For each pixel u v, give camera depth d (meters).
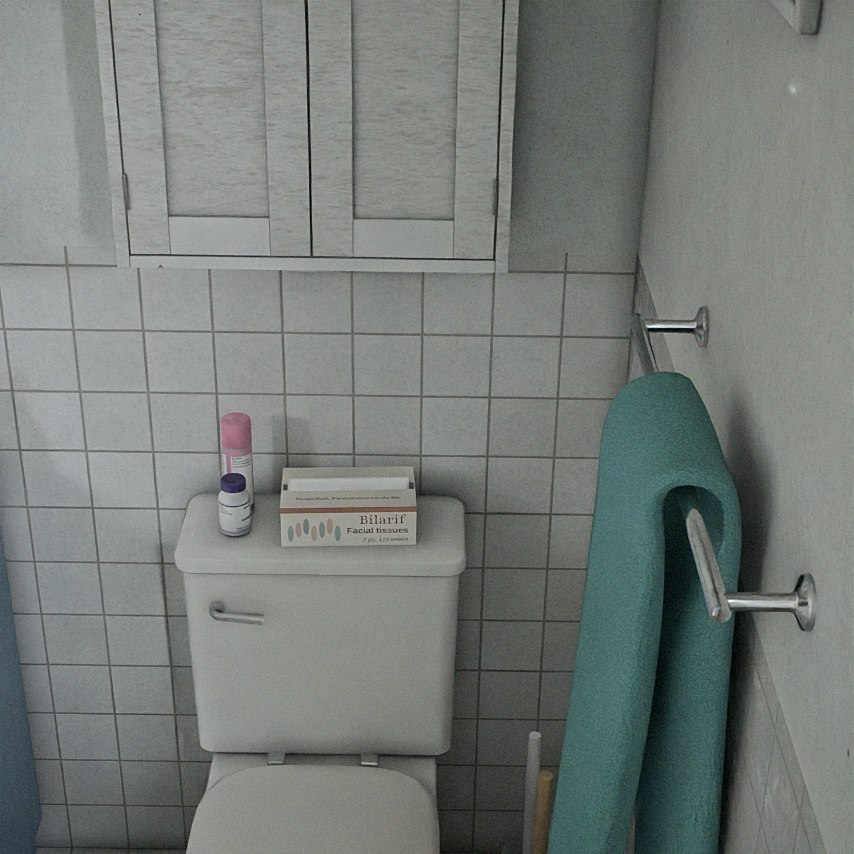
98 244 2.294
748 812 1.472
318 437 2.452
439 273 2.316
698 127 1.798
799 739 1.279
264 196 2.050
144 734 2.743
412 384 2.406
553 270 2.313
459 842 2.864
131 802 2.819
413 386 2.408
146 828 2.850
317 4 1.920
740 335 1.544
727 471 1.409
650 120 2.188
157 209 2.051
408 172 2.034
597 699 1.657
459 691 2.695
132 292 2.332
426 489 2.497
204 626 2.381
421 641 2.394
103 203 2.263
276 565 2.313
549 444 2.457
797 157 1.314
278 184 2.034
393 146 2.017
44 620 2.624
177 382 2.405
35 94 2.185
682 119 1.912
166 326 2.359
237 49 1.956
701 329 1.720
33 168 2.238
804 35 1.293
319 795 2.356
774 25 1.407
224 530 2.357
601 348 2.375
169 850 2.872
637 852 1.827
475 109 1.985
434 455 2.467
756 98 1.481
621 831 1.580
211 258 2.083
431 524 2.401
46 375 2.399
